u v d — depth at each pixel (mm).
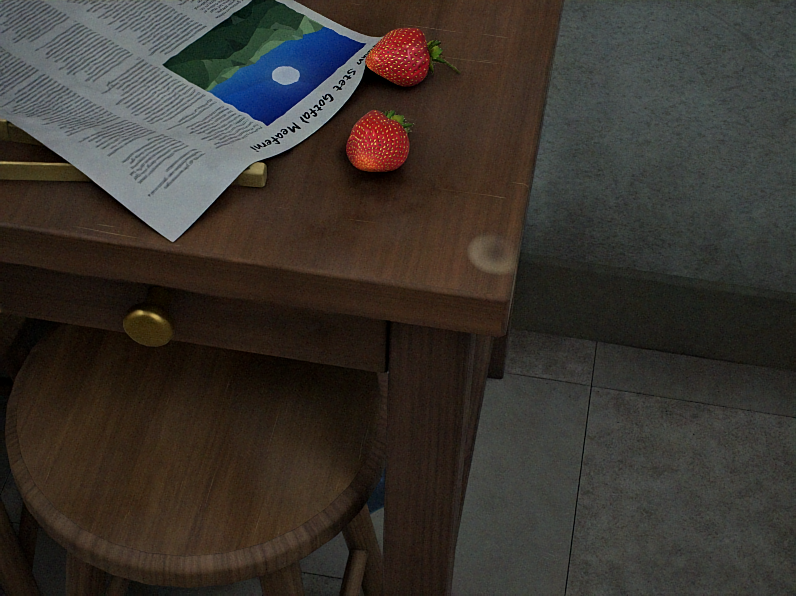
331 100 935
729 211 1640
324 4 1000
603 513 1654
